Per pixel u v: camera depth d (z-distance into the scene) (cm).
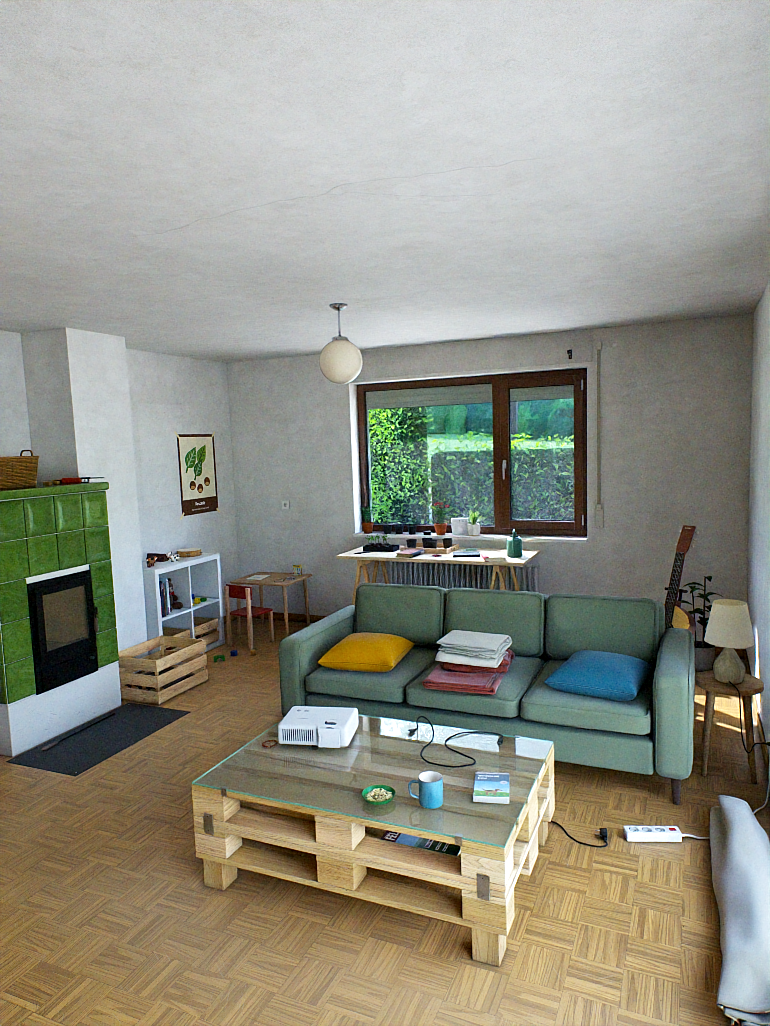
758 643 407.4
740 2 131.1
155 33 133.8
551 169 208.1
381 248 286.2
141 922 250.0
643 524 527.2
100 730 420.6
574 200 236.4
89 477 437.7
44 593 401.0
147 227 249.4
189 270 311.5
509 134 183.1
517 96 163.0
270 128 174.8
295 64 146.0
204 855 266.7
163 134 176.3
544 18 133.3
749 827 274.1
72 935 244.9
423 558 533.5
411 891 240.1
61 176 201.2
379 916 248.3
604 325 512.9
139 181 206.6
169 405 589.5
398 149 189.9
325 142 183.9
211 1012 209.6
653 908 248.0
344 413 616.4
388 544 579.8
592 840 289.9
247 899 260.1
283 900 258.8
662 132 185.7
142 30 132.7
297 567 630.1
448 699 345.8
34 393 461.7
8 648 384.3
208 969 226.5
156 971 226.6
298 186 214.4
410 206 236.2
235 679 503.5
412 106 165.9
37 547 400.9
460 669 358.9
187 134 176.7
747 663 478.6
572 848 284.8
